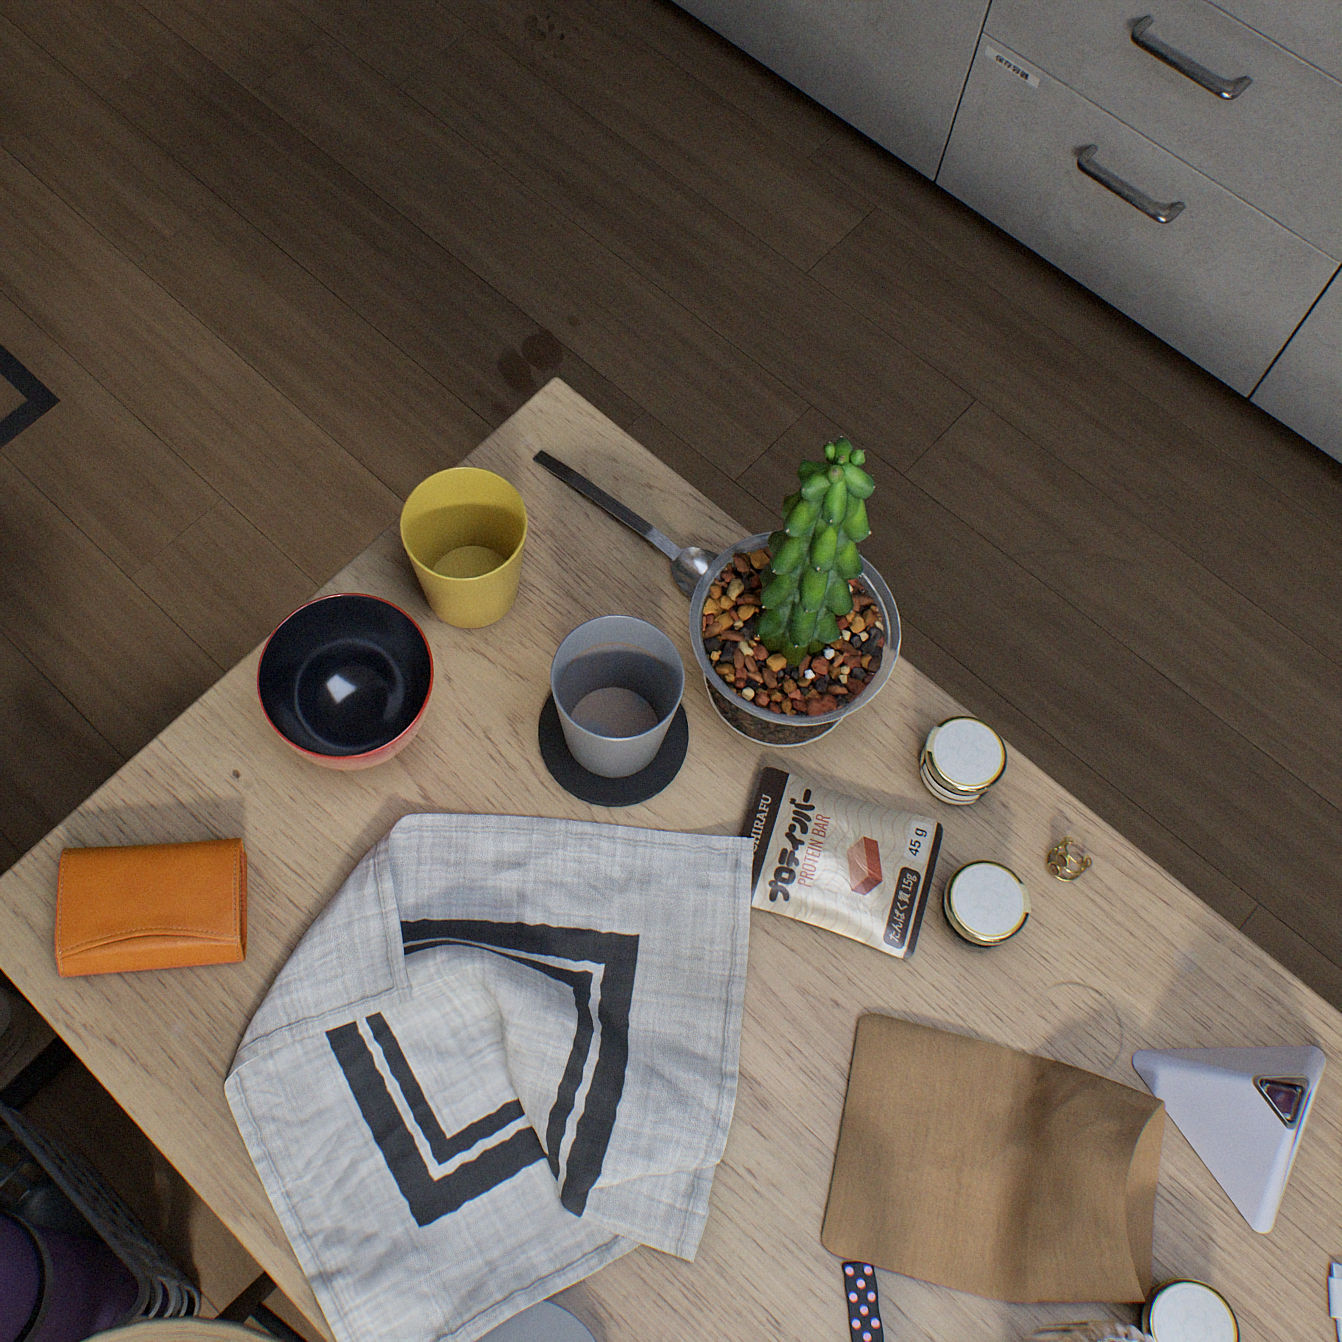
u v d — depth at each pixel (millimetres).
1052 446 2211
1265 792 1992
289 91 2502
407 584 1098
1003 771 997
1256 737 2024
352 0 2584
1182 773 2004
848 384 2258
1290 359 2032
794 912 987
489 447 1145
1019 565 2136
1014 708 2044
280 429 2235
